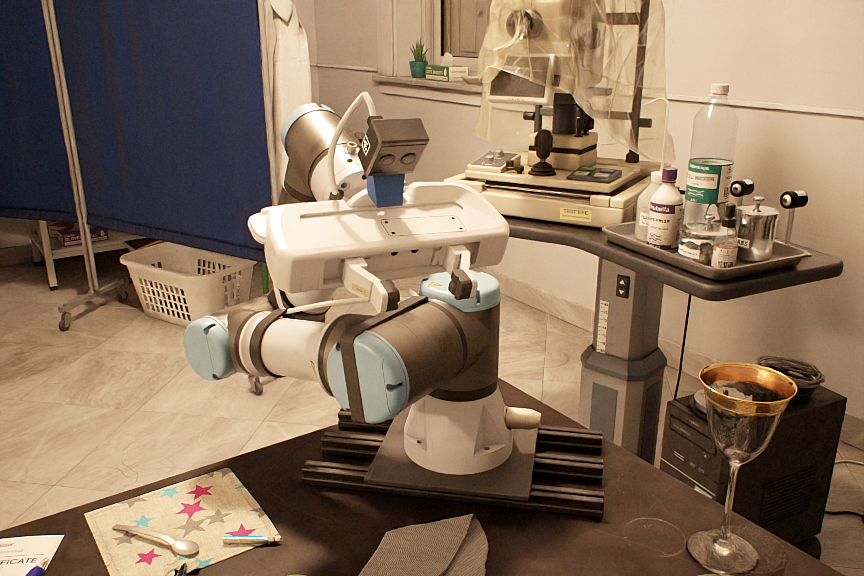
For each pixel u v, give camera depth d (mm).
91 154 3129
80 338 3197
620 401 1825
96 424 2509
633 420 1836
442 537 763
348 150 657
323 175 651
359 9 4321
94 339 3186
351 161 646
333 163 610
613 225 1646
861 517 2017
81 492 2145
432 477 835
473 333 793
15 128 3260
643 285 1744
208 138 2731
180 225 2953
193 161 2803
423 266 615
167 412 2586
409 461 866
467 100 3635
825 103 2244
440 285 816
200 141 2751
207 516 813
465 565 734
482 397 839
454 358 766
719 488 1588
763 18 2351
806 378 1690
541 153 1796
